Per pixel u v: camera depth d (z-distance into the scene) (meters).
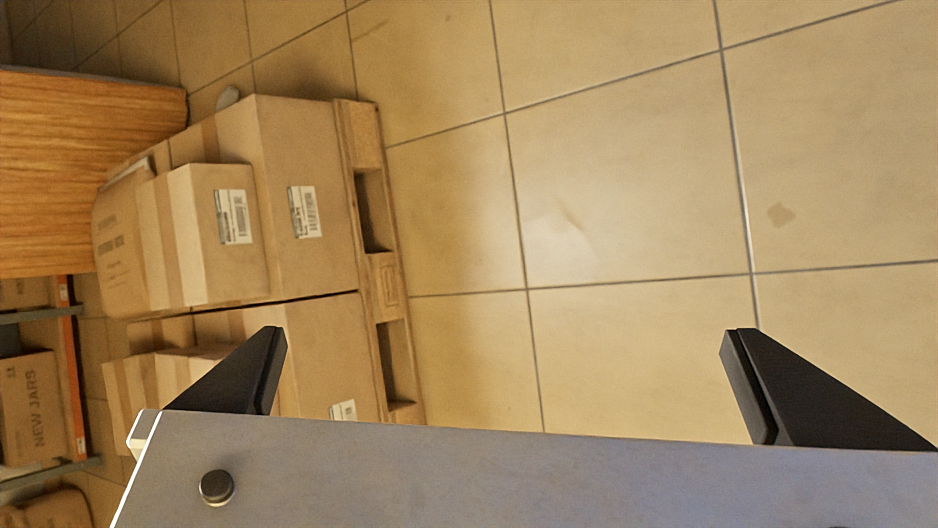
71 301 2.741
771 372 0.127
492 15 1.194
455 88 1.266
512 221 1.197
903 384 0.801
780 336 0.900
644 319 1.036
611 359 1.080
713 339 0.964
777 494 0.086
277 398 1.209
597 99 1.064
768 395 0.123
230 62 1.796
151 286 1.260
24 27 2.898
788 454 0.089
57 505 2.684
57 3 2.616
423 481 0.102
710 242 0.957
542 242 1.156
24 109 1.639
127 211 1.417
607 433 1.094
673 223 0.993
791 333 0.890
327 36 1.512
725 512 0.086
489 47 1.204
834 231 0.845
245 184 1.201
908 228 0.787
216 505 0.109
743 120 0.913
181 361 1.197
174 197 1.172
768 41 0.883
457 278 1.297
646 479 0.092
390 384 1.425
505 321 1.224
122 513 0.113
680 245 0.988
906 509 0.079
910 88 0.772
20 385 2.521
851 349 0.841
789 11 0.862
